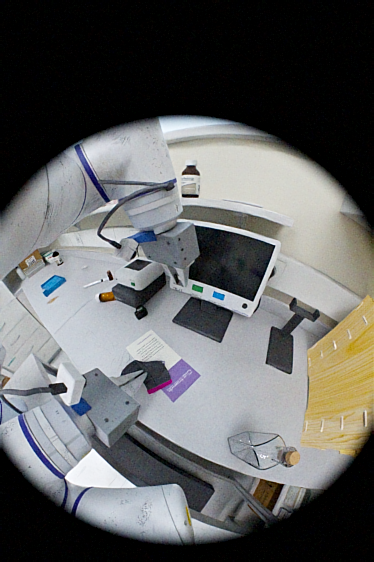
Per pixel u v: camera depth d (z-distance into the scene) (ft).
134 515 0.214
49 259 2.806
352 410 0.412
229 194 0.890
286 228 0.864
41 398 1.085
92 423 0.468
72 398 0.353
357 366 0.503
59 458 0.256
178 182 0.967
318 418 0.662
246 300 1.087
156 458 2.122
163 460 2.201
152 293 1.621
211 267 1.072
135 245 0.599
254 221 0.979
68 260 2.853
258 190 0.745
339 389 0.594
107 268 2.277
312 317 0.952
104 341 1.302
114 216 1.605
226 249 0.929
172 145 0.650
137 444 2.298
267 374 1.096
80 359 1.165
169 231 0.648
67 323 1.451
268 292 1.451
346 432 0.374
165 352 1.239
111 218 1.654
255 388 1.026
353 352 0.574
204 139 0.538
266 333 1.376
